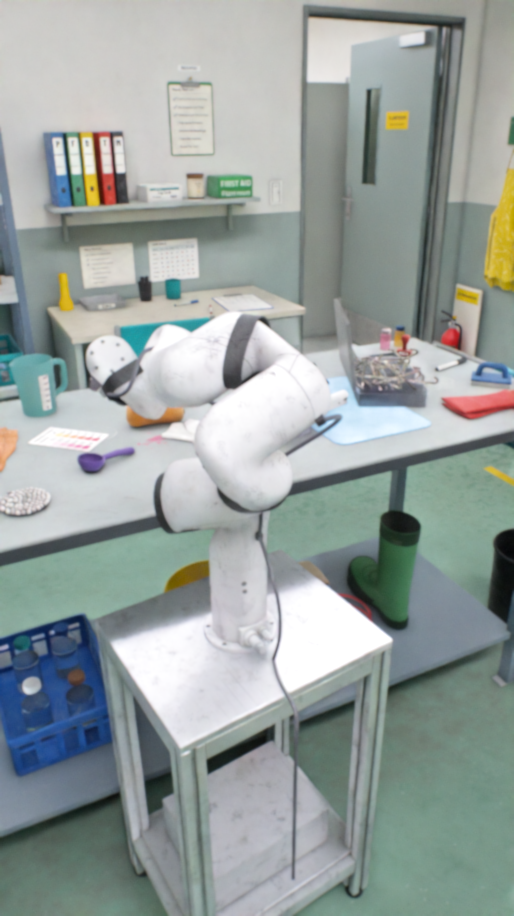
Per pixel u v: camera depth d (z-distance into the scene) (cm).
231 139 332.6
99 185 301.1
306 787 140.7
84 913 141.6
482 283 406.4
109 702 127.5
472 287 414.7
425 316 436.8
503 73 361.2
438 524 281.6
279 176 350.7
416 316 442.7
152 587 244.3
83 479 131.4
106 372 105.0
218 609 111.5
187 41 306.6
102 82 298.3
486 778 170.8
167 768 153.8
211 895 112.8
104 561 259.4
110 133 291.0
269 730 158.3
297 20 323.9
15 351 306.6
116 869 150.3
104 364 105.0
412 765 174.6
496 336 404.5
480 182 391.8
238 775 143.5
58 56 287.1
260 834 131.2
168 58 306.0
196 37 307.6
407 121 409.8
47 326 329.4
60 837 157.3
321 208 496.7
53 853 153.7
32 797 146.7
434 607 204.6
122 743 129.8
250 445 73.9
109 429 153.4
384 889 145.7
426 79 387.2
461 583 244.8
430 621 198.8
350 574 211.1
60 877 148.6
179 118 317.8
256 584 109.0
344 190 499.1
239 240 354.9
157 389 86.3
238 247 356.2
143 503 122.7
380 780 170.7
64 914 141.4
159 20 298.3
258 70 325.2
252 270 364.8
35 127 293.9
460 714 189.8
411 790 167.9
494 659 209.4
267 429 74.3
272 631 115.5
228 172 338.4
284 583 129.4
